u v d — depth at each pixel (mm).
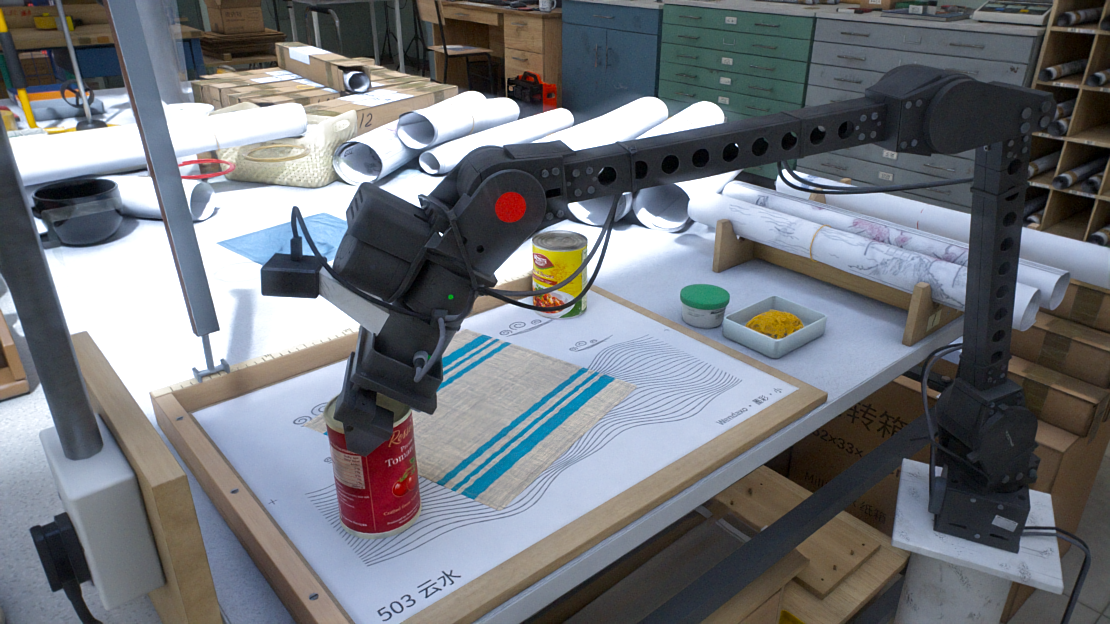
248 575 662
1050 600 1642
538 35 5146
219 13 4418
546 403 878
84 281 1203
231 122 1501
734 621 1062
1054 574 892
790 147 688
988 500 907
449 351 984
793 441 876
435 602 621
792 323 1041
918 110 665
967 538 936
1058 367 1497
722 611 1076
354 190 1626
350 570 651
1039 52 3118
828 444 1785
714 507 1268
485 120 1928
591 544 690
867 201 1332
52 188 1343
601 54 4905
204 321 823
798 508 1070
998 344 838
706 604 925
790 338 1000
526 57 5302
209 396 871
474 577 644
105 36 3448
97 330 1059
